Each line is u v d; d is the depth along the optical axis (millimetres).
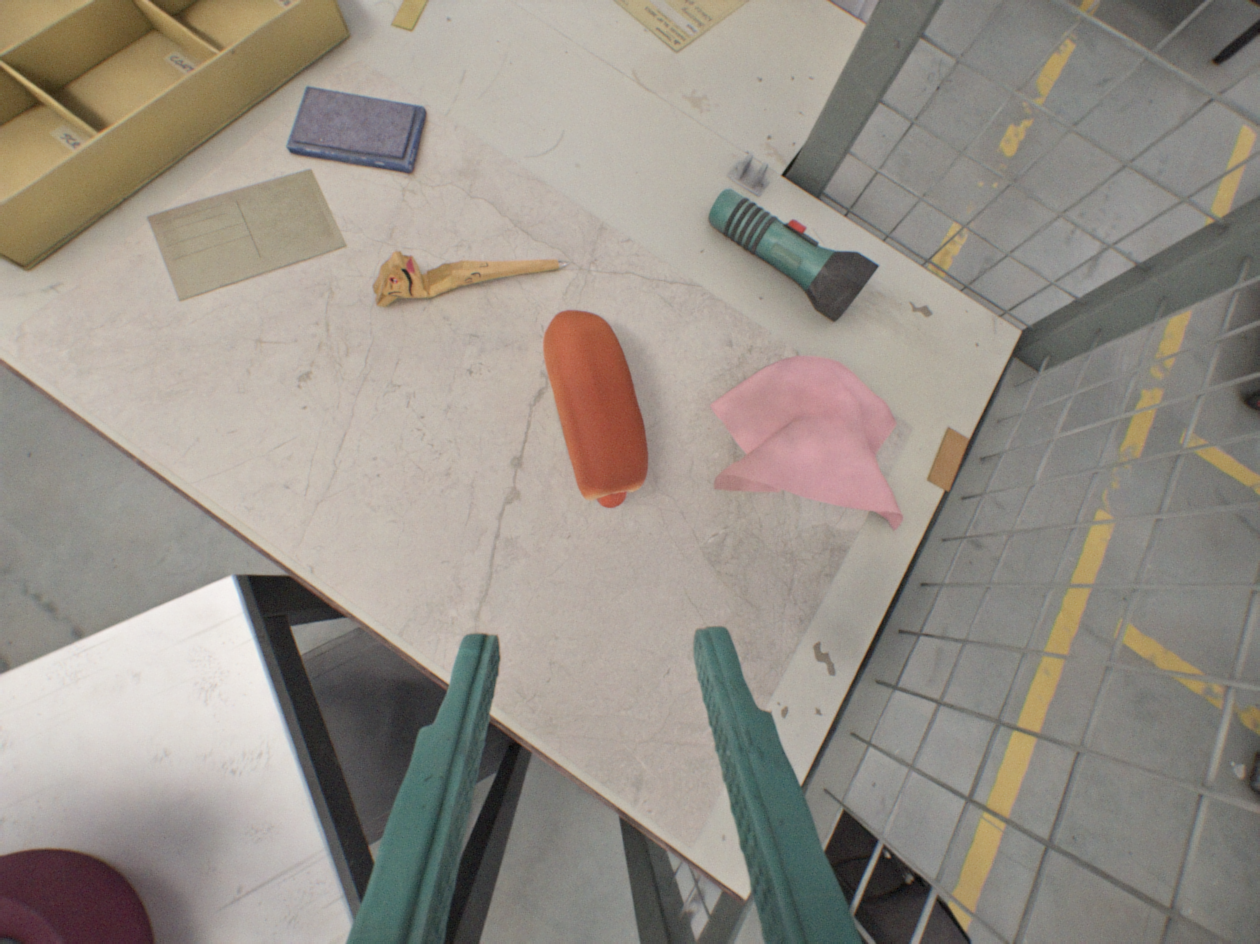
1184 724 1334
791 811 110
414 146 436
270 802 324
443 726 125
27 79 398
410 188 435
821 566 394
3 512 1131
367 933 87
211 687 335
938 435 437
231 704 334
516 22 497
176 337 379
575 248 439
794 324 448
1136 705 1331
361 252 414
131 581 1127
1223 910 1228
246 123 433
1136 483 1502
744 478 403
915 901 809
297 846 320
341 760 816
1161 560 1448
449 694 135
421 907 91
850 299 411
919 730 1249
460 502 374
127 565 1134
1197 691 1361
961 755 1246
